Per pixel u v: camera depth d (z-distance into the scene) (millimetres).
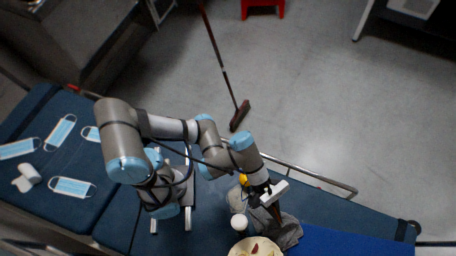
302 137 1836
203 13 928
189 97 1912
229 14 2178
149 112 1862
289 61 2043
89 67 1309
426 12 1853
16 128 915
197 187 868
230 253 721
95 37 1187
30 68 1389
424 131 1881
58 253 662
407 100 1961
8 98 1348
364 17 1917
